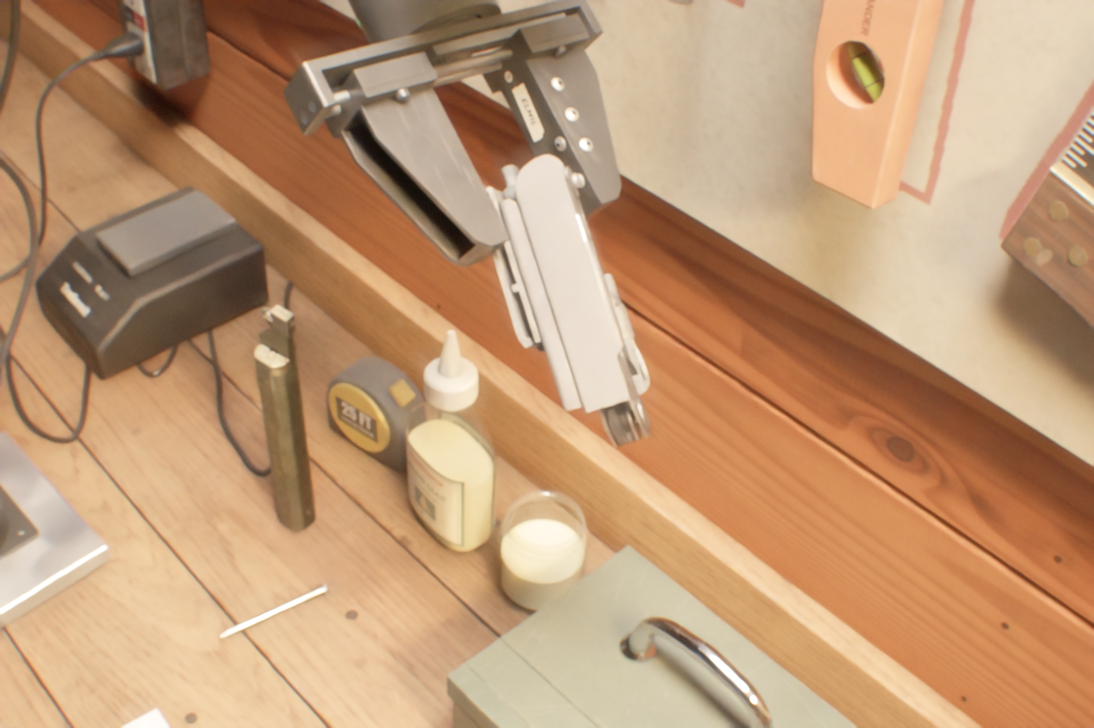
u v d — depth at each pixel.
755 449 0.698
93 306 0.915
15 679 0.714
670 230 0.670
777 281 0.625
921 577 0.640
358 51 0.470
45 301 0.949
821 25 0.453
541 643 0.661
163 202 0.997
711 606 0.764
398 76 0.469
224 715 0.709
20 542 0.769
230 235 0.965
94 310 0.913
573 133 0.513
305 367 0.946
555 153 0.520
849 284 0.544
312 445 0.884
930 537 0.622
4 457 0.831
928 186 0.486
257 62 0.947
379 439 0.851
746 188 0.565
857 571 0.678
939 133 0.470
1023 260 0.447
